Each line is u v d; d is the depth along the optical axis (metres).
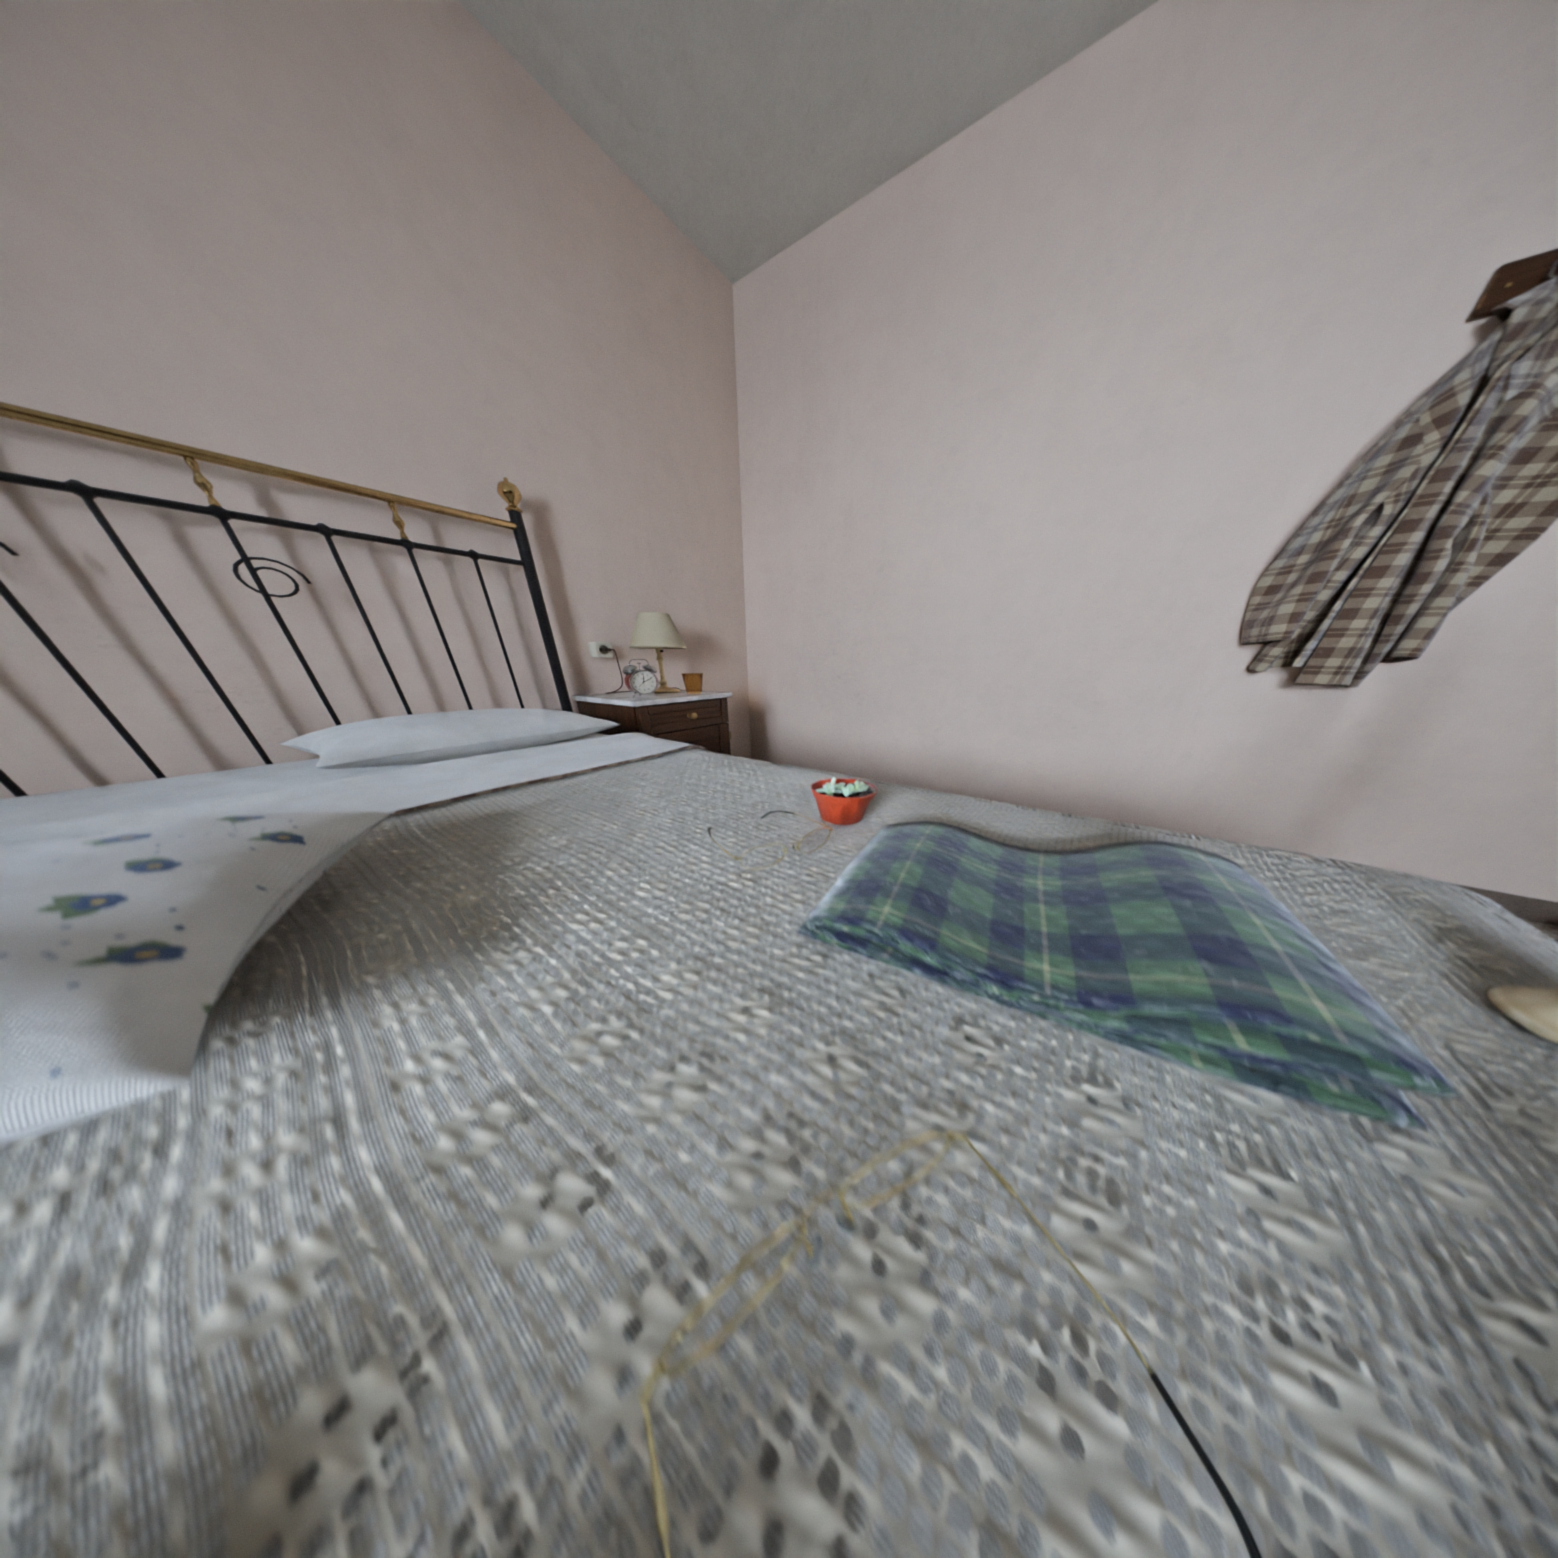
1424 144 0.758
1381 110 0.767
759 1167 0.178
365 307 0.865
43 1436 0.120
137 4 0.620
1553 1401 0.126
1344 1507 0.110
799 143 1.077
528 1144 0.192
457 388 1.008
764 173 1.144
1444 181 0.761
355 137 0.797
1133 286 1.000
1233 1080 0.210
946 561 1.456
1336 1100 0.193
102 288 0.658
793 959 0.302
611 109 1.011
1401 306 0.829
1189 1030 0.217
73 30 0.593
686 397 1.472
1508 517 0.840
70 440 0.672
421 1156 0.182
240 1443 0.119
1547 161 0.709
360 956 0.313
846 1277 0.146
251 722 0.906
